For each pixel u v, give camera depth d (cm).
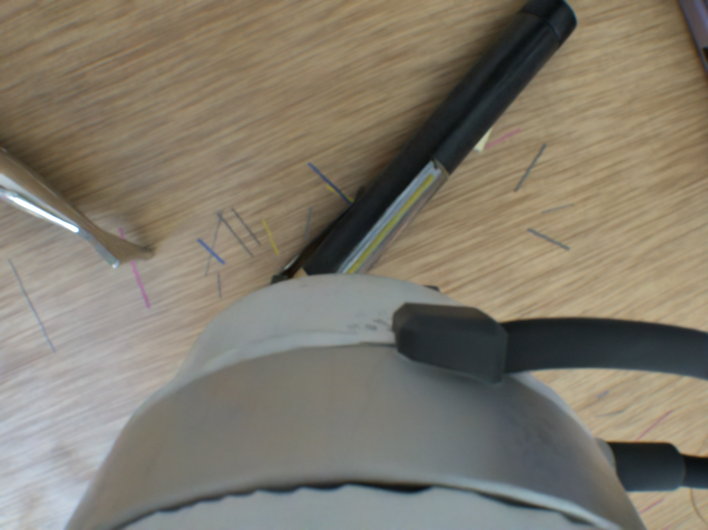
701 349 6.0
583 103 20.0
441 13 19.3
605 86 20.0
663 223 20.8
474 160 20.1
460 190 20.2
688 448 22.2
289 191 20.0
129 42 18.9
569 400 21.6
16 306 20.0
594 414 21.7
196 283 20.2
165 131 19.4
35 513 21.2
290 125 19.6
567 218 20.6
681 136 20.3
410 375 5.1
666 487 9.0
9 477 21.0
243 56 19.2
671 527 22.7
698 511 22.7
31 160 19.3
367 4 19.2
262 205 20.0
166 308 20.3
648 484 9.0
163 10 18.8
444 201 20.3
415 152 18.1
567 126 20.1
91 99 19.1
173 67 19.1
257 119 19.5
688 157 20.5
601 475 5.0
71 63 18.9
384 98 19.7
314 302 9.4
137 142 19.4
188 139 19.5
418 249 20.5
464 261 20.6
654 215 20.7
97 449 21.0
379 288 10.1
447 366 5.4
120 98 19.2
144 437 5.2
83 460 21.0
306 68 19.4
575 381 21.5
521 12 18.2
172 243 20.0
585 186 20.4
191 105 19.4
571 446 5.1
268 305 9.7
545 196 20.4
